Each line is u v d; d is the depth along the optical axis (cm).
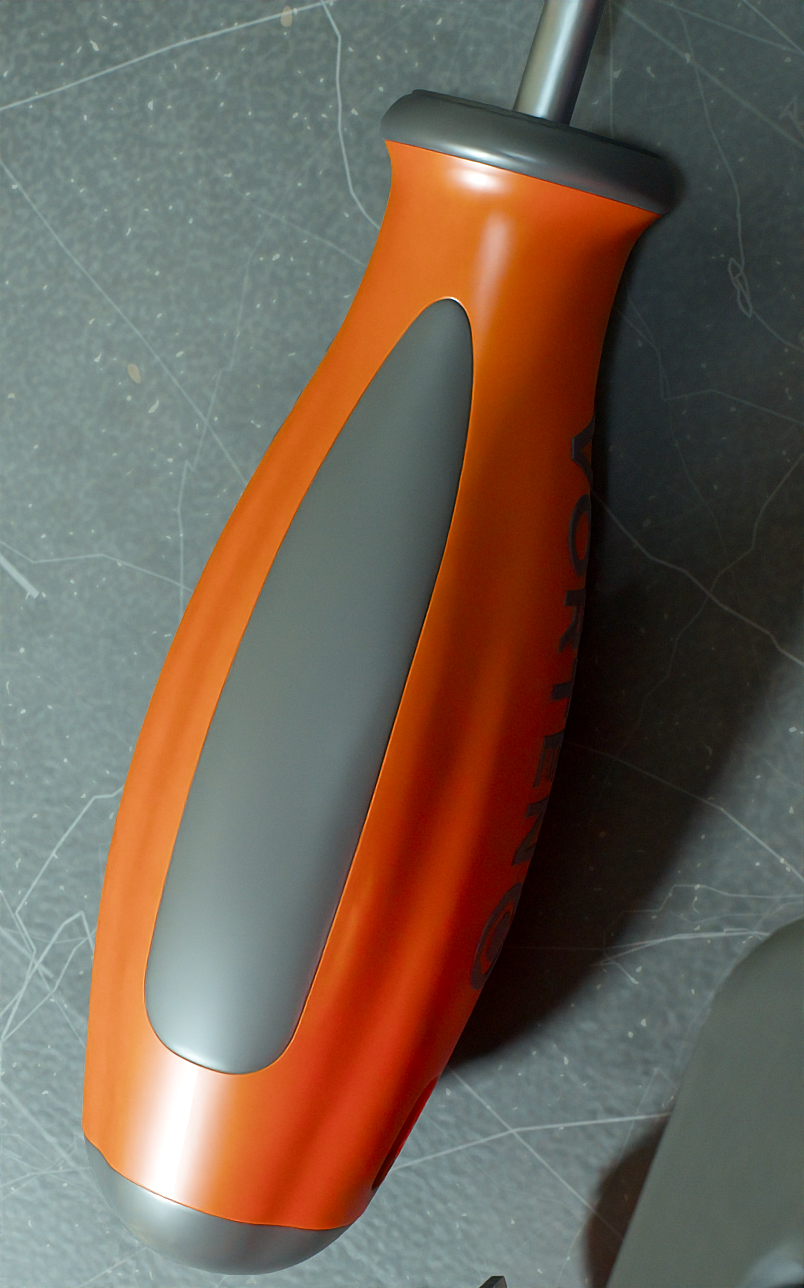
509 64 18.0
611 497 18.2
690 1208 5.0
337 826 16.6
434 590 16.4
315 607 16.5
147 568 19.7
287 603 16.6
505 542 16.5
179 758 17.1
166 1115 17.6
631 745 18.5
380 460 16.4
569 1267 19.2
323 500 16.6
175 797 17.1
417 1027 17.3
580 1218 19.2
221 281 19.1
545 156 15.9
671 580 18.2
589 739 18.6
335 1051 17.2
